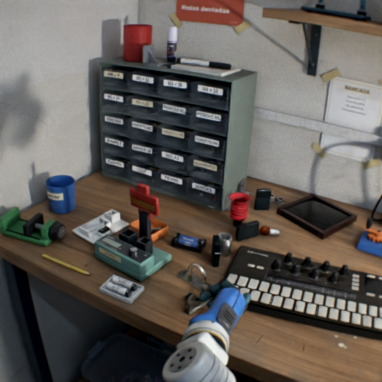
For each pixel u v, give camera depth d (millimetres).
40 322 1215
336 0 962
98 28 1110
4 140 937
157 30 1239
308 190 1206
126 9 1188
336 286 796
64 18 988
